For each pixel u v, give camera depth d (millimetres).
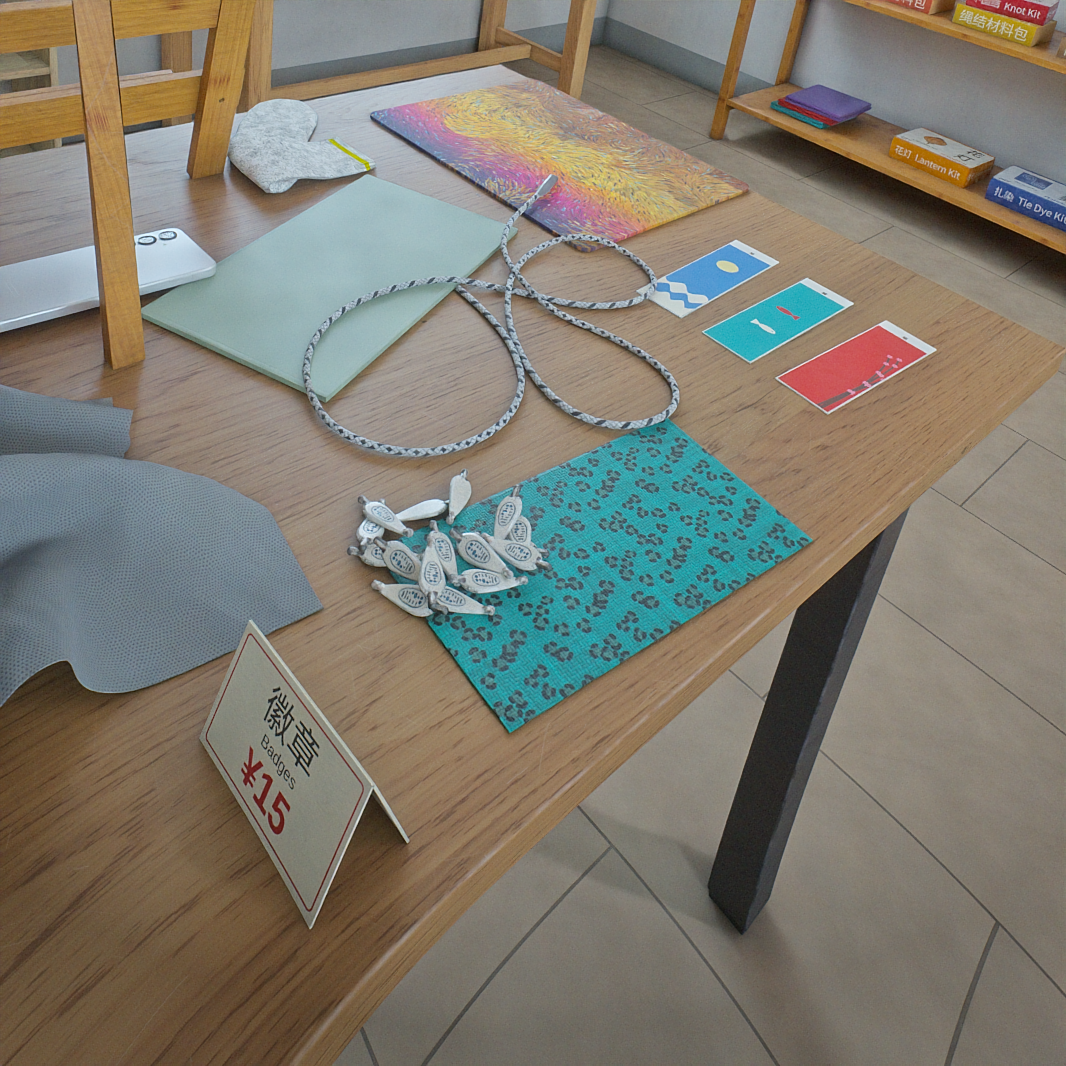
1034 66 2730
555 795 440
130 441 599
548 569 533
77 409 569
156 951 376
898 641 1473
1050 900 1198
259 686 424
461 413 659
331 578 528
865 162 2767
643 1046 1015
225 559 523
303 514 565
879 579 928
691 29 3532
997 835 1242
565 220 909
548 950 1062
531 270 831
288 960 377
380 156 989
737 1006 1052
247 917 386
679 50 3587
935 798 1266
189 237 810
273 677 420
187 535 524
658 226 932
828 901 1144
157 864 398
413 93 1150
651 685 496
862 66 3092
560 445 643
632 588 546
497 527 564
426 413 654
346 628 502
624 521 589
